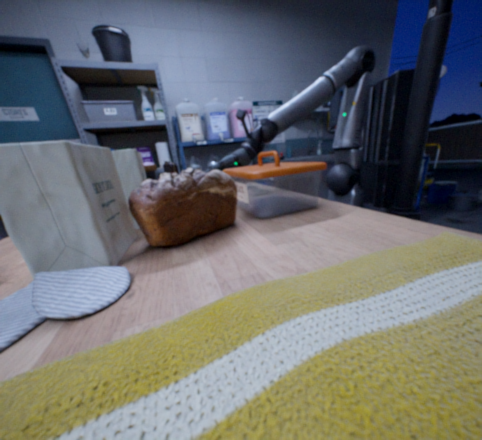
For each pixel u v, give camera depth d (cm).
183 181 28.1
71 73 179.0
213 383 11.0
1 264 31.2
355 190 72.4
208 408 10.0
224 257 25.8
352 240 26.5
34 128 205.1
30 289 21.9
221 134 213.2
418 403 9.4
